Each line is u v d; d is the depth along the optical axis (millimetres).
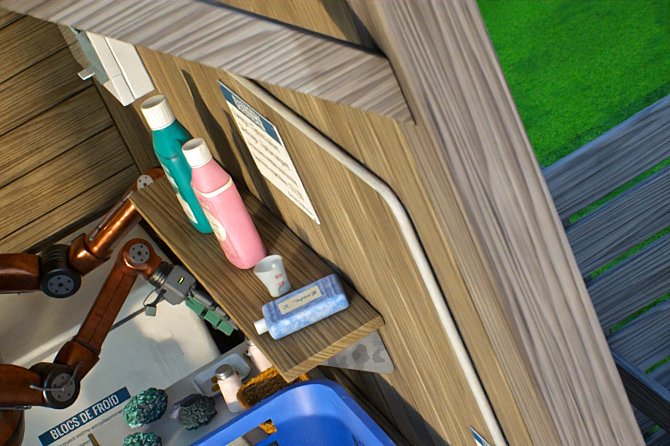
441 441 3193
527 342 2339
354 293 3153
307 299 3132
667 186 3545
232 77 3154
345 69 2139
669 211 3568
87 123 5162
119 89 4029
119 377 4766
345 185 2778
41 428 4726
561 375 2380
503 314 2316
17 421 4044
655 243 3594
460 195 2221
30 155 5126
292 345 3088
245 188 3658
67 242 5098
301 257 3331
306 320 3109
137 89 4046
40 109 5091
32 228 5204
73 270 4208
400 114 2189
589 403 2415
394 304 2925
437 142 2183
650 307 5254
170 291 4047
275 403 3442
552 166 3435
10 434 4008
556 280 2323
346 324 3078
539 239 2291
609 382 2416
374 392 3573
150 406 4012
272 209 3511
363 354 3180
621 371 3553
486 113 2196
